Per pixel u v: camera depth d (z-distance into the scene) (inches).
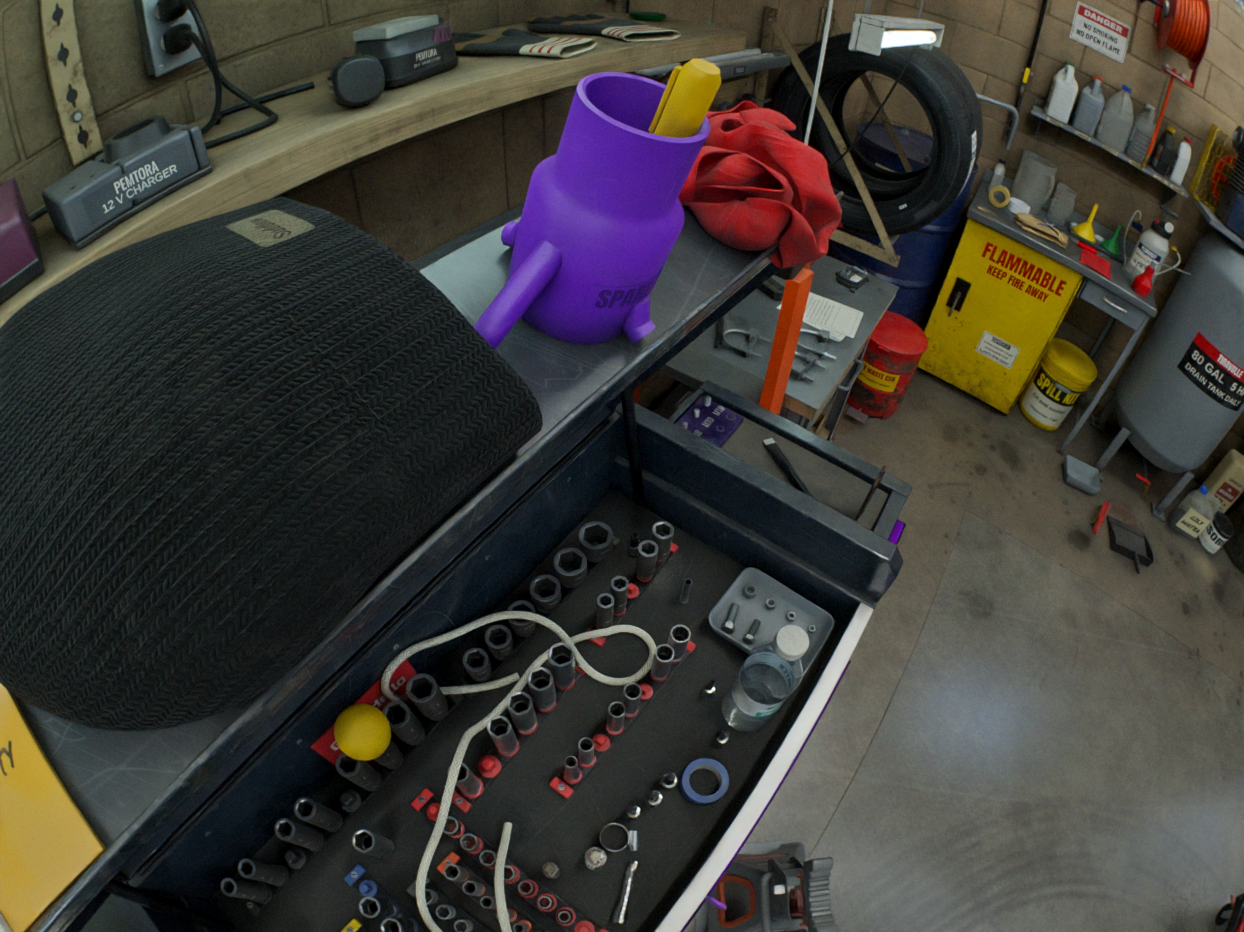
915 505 86.29
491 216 39.76
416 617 25.23
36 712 5.66
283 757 20.97
